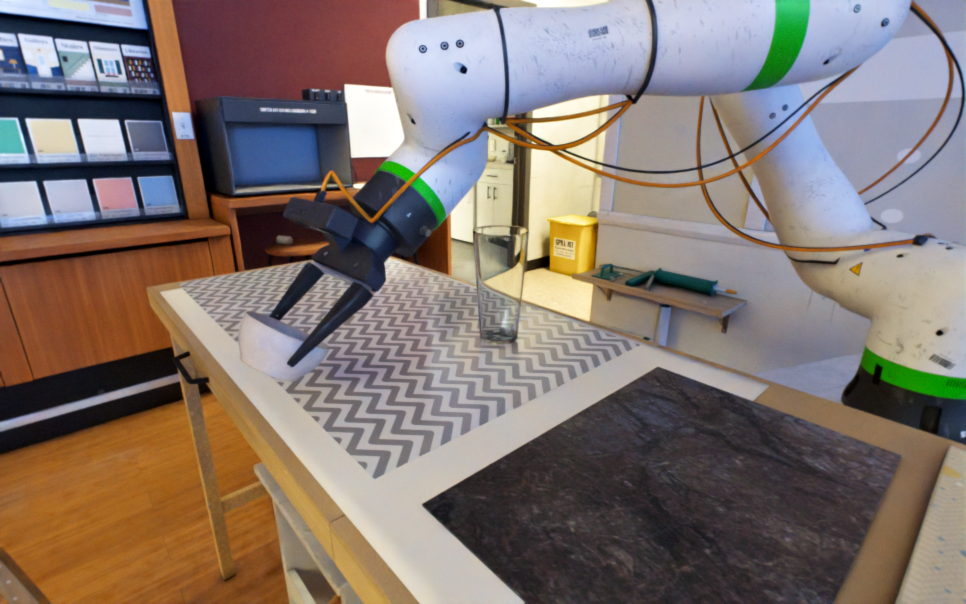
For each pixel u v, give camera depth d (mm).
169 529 1511
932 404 633
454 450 501
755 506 421
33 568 1374
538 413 568
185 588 1313
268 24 2542
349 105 2926
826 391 770
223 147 2171
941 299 601
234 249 2250
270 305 930
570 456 487
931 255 626
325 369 674
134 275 1985
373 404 586
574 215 4470
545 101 508
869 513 414
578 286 3972
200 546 1448
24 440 1904
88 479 1731
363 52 2915
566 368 677
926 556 360
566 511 416
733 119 715
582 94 515
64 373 1936
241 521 1542
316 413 567
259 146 2601
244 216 2697
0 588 657
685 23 466
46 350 1857
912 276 630
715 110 774
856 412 571
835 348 1597
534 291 3843
